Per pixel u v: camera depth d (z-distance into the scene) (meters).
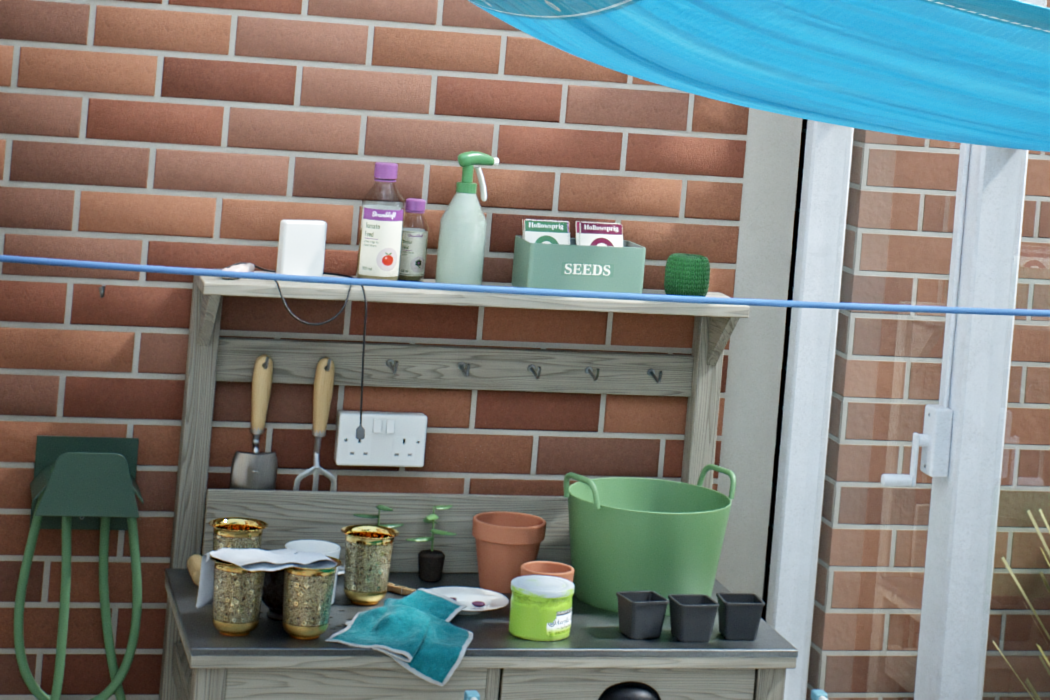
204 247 4.097
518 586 3.804
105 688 3.998
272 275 1.483
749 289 4.377
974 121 1.966
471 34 4.217
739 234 4.369
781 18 1.746
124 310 4.063
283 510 4.083
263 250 4.126
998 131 2.001
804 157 4.394
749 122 4.368
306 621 3.677
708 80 2.030
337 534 4.110
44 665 4.043
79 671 4.059
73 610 4.054
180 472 4.049
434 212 4.206
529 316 4.259
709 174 4.345
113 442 4.059
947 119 1.979
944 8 1.667
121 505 3.938
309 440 4.157
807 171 4.373
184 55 4.084
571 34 2.107
